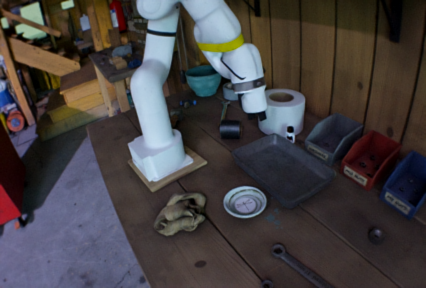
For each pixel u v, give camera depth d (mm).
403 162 538
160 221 575
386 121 661
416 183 558
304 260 460
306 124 867
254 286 431
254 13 971
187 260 496
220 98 1117
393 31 512
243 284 438
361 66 668
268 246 501
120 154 844
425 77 501
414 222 469
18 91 3108
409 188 550
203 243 527
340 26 670
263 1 896
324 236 497
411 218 477
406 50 519
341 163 678
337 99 802
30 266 1412
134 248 530
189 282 453
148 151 682
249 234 533
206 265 482
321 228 515
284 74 981
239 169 714
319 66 812
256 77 567
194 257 500
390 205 522
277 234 522
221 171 716
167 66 691
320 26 733
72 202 1934
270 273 449
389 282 376
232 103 1062
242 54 545
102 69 1726
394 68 574
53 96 3269
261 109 594
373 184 572
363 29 607
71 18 5503
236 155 734
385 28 545
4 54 2764
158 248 526
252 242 515
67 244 1576
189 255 505
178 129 934
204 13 494
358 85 706
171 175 709
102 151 874
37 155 2644
